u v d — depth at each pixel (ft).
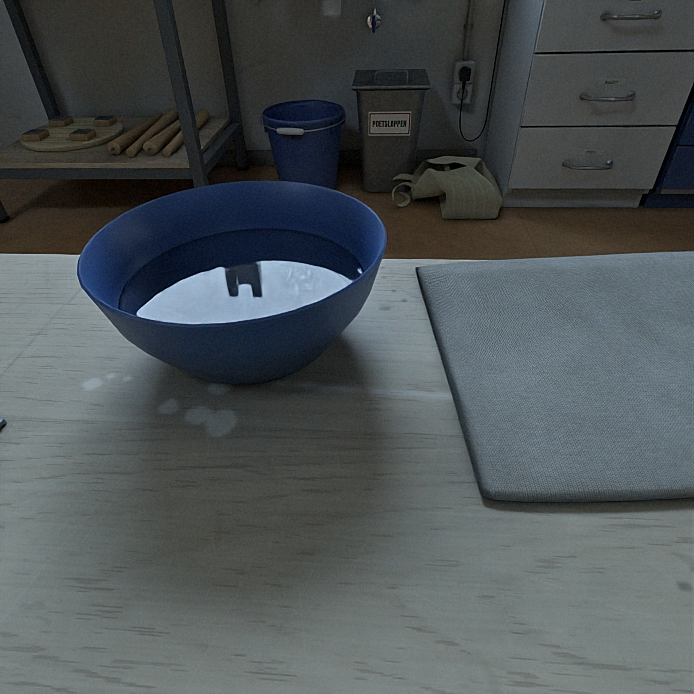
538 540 0.491
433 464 0.565
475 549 0.485
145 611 0.448
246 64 5.862
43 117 6.436
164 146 5.224
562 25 4.152
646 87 4.397
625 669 0.403
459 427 0.607
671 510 0.512
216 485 0.551
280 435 0.605
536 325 0.736
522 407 0.597
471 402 0.610
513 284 0.824
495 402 0.606
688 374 0.635
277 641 0.426
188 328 0.510
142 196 5.871
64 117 5.728
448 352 0.698
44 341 0.765
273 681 0.403
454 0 5.317
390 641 0.423
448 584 0.460
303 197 0.809
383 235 0.653
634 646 0.415
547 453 0.549
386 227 5.057
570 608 0.440
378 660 0.412
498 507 0.520
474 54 5.623
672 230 4.838
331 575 0.469
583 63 4.316
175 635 0.432
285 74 5.900
